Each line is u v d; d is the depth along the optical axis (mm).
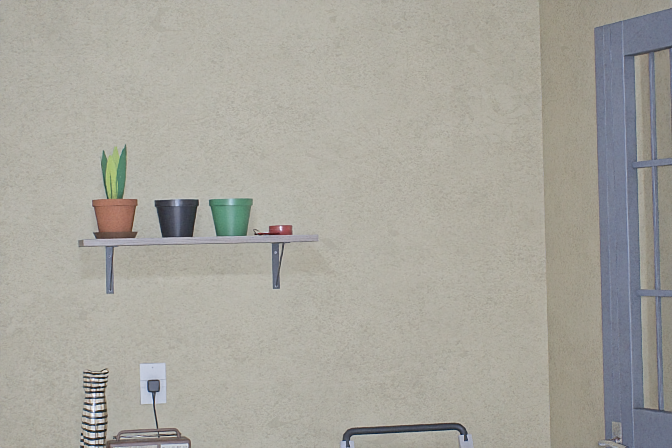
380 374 4781
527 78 4916
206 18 4683
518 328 4889
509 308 4883
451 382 4833
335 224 4760
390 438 4783
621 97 3910
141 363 4612
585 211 4593
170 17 4657
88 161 4590
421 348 4813
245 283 4690
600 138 4000
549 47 4851
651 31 3788
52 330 4554
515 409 4880
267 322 4703
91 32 4602
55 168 4567
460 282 4848
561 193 4775
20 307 4534
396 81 4816
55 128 4570
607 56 3965
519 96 4909
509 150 4896
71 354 4565
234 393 4674
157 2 4650
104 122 4604
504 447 4868
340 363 4752
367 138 4790
